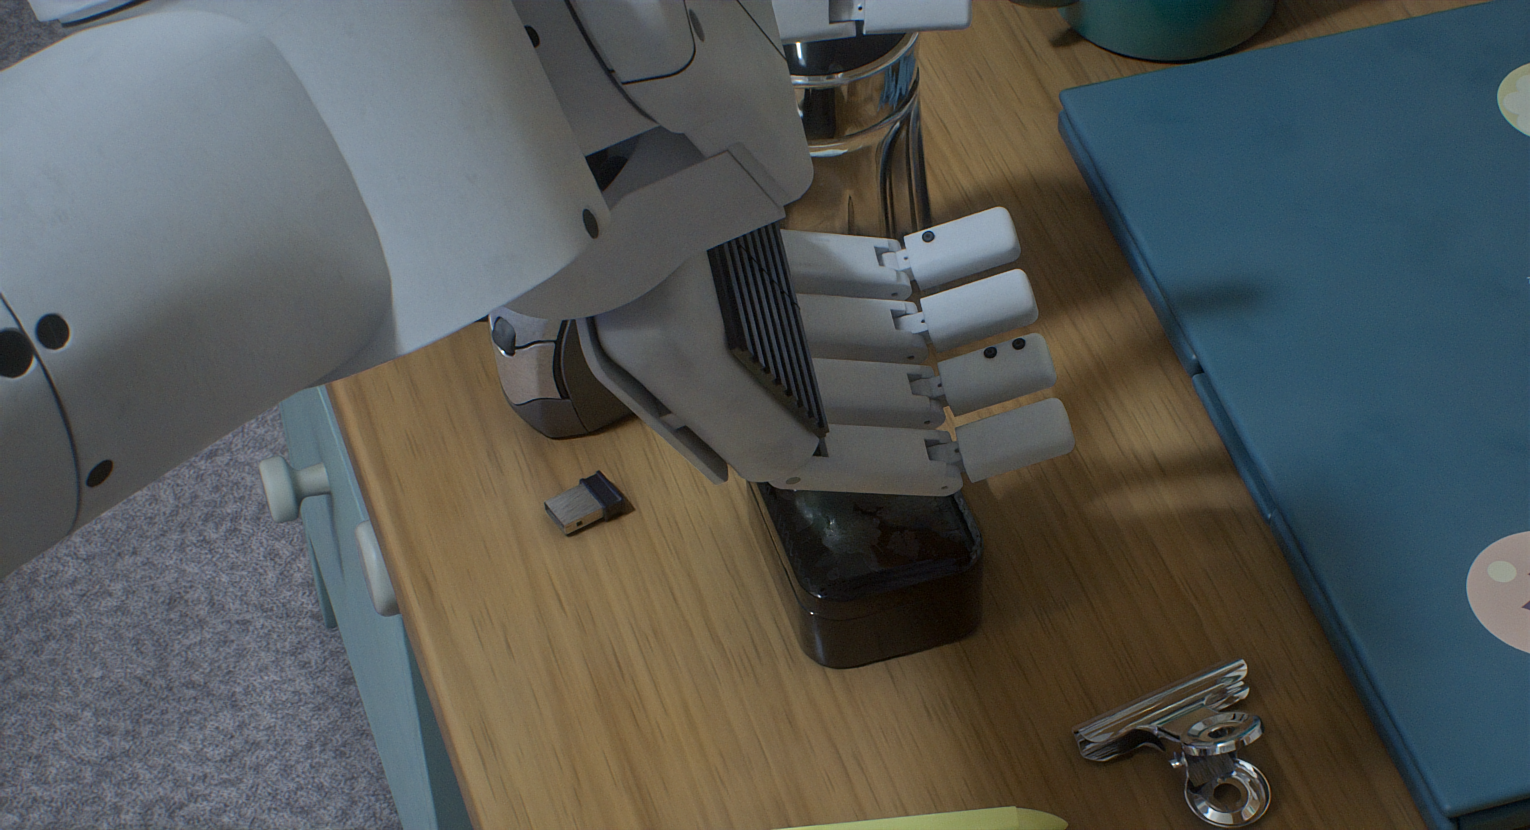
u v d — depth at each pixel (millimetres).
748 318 795
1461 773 895
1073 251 1065
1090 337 1038
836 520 943
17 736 1884
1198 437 1009
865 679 944
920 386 876
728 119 701
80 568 1971
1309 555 950
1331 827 908
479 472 999
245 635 1935
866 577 929
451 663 949
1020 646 953
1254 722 897
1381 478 969
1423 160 1064
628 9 657
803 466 842
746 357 787
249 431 2047
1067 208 1079
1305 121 1077
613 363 782
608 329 770
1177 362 1031
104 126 566
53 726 1889
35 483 555
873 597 927
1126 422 1013
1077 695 940
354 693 1905
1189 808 913
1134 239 1043
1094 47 1134
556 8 661
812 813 912
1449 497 964
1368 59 1098
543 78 626
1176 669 947
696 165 719
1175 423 1013
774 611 962
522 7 661
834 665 945
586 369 990
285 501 1575
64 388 553
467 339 1038
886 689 942
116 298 558
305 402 1603
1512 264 1031
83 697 1904
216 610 1948
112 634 1936
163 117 571
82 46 582
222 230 574
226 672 1916
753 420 809
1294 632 956
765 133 712
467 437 1009
